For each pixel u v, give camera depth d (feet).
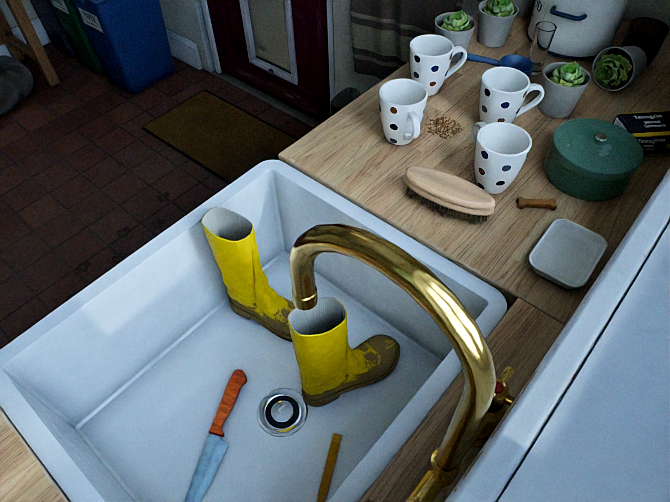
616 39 3.985
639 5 4.073
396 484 1.960
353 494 1.971
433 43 3.467
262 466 2.807
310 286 1.593
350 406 3.012
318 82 7.574
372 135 3.291
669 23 4.006
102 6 7.569
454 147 3.198
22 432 2.153
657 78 3.635
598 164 2.741
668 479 1.327
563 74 3.151
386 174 3.057
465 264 2.624
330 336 2.423
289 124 8.181
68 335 2.580
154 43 8.598
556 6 3.594
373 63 6.048
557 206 2.859
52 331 2.488
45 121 8.434
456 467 1.795
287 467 2.801
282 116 8.321
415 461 2.012
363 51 5.992
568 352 1.570
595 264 2.507
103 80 9.160
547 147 3.178
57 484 2.024
